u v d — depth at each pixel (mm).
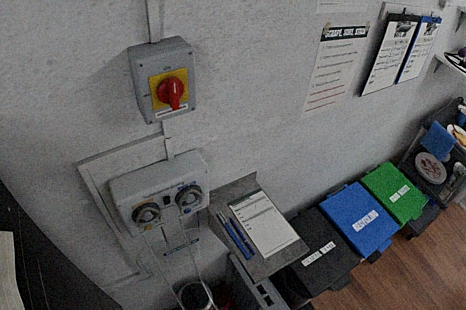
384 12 671
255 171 910
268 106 723
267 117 752
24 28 302
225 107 645
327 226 1207
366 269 1668
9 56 313
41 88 383
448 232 1845
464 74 976
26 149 433
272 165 942
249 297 1384
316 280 1034
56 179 517
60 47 360
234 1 467
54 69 377
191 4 432
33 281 352
